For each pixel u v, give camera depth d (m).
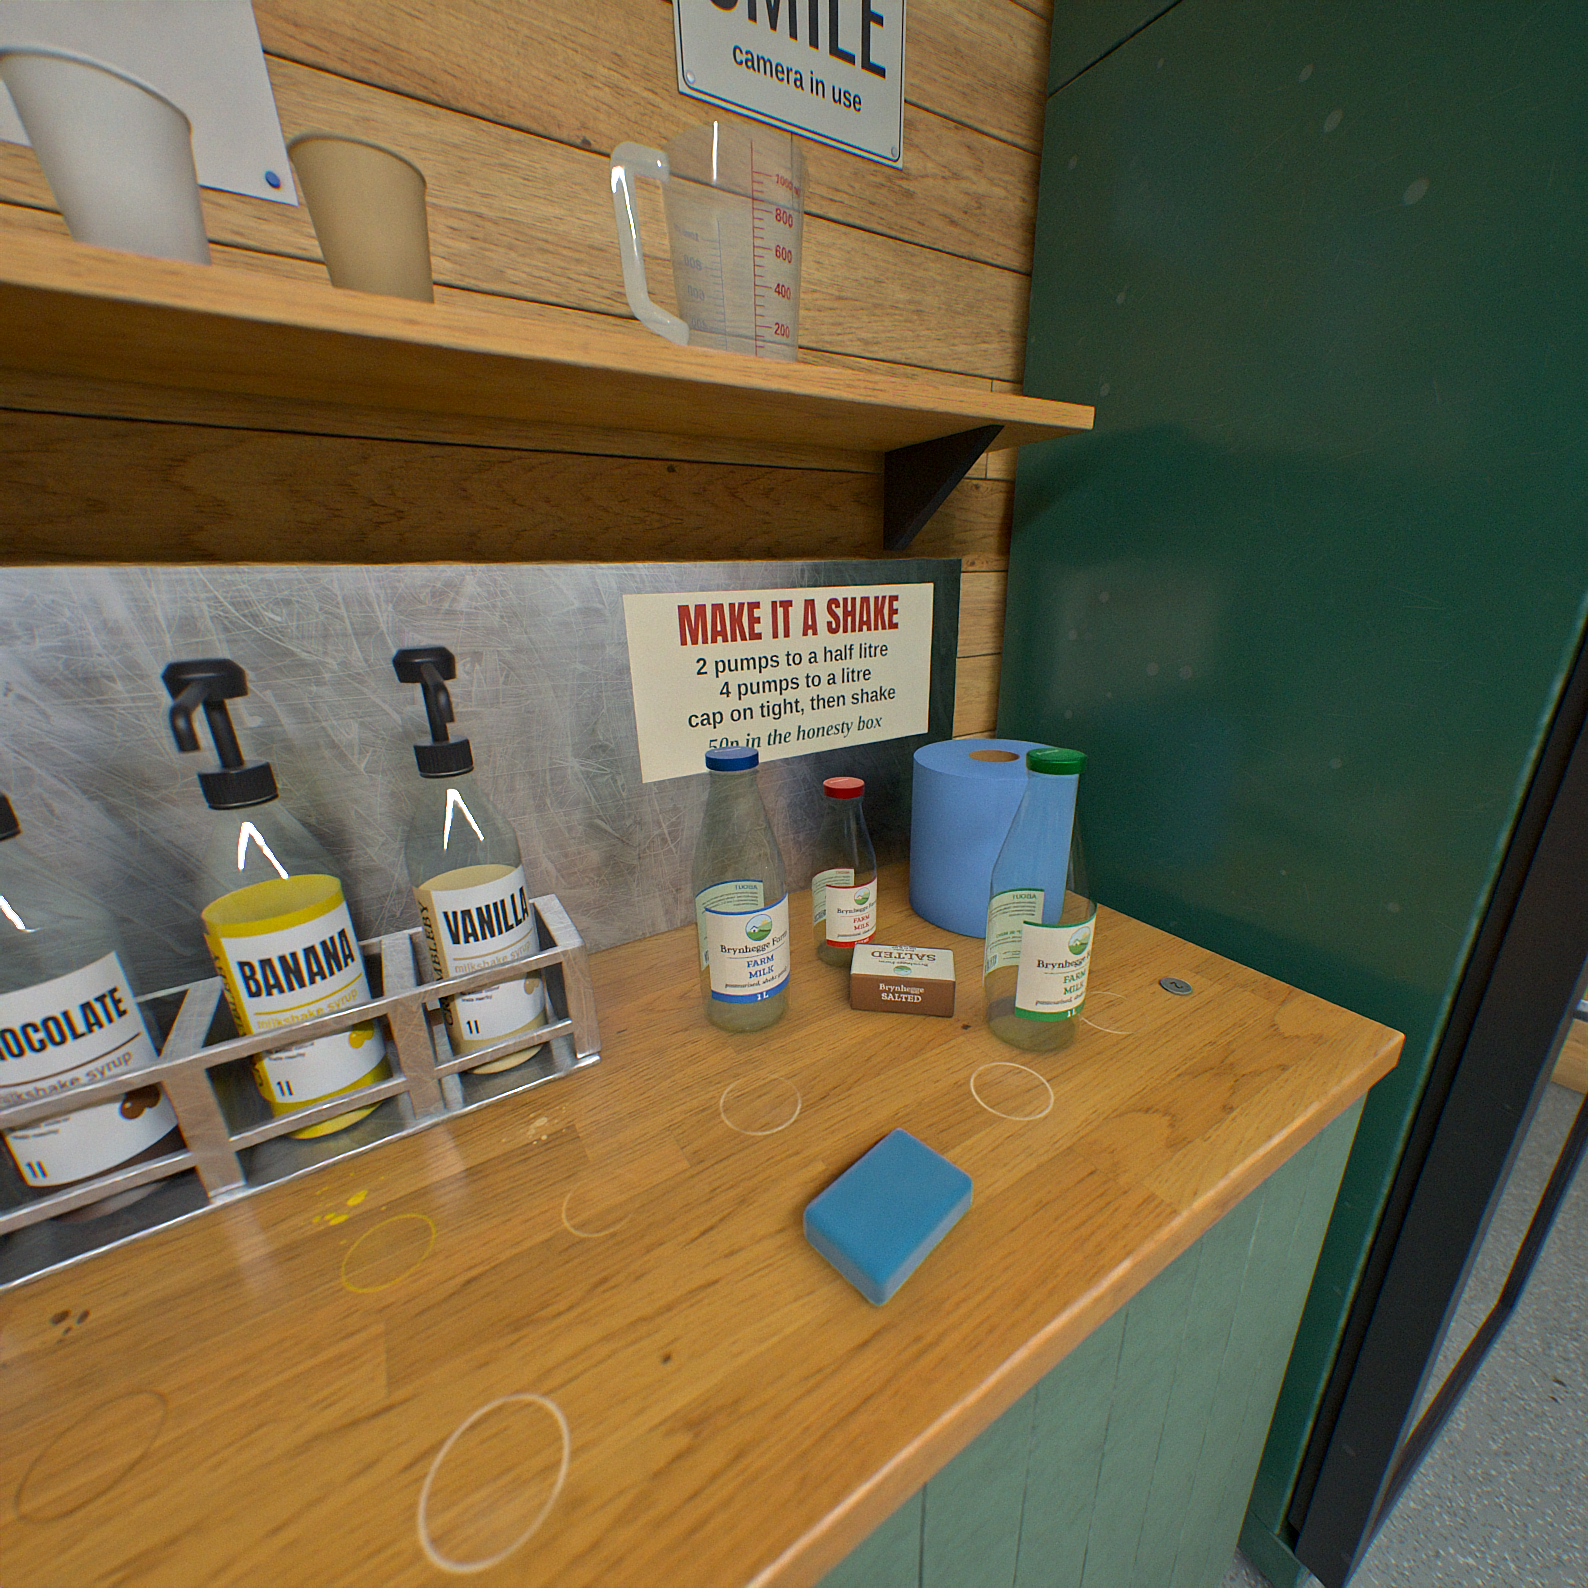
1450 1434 1.084
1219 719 0.744
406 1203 0.471
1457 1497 1.014
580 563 0.682
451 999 0.553
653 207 0.635
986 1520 0.428
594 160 0.602
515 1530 0.310
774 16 0.644
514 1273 0.421
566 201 0.599
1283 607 0.674
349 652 0.582
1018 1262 0.420
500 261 0.586
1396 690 0.613
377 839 0.631
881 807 0.952
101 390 0.488
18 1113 0.409
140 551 0.519
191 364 0.445
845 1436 0.339
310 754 0.587
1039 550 0.896
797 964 0.743
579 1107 0.551
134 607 0.508
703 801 0.800
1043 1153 0.496
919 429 0.687
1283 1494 0.868
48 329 0.385
